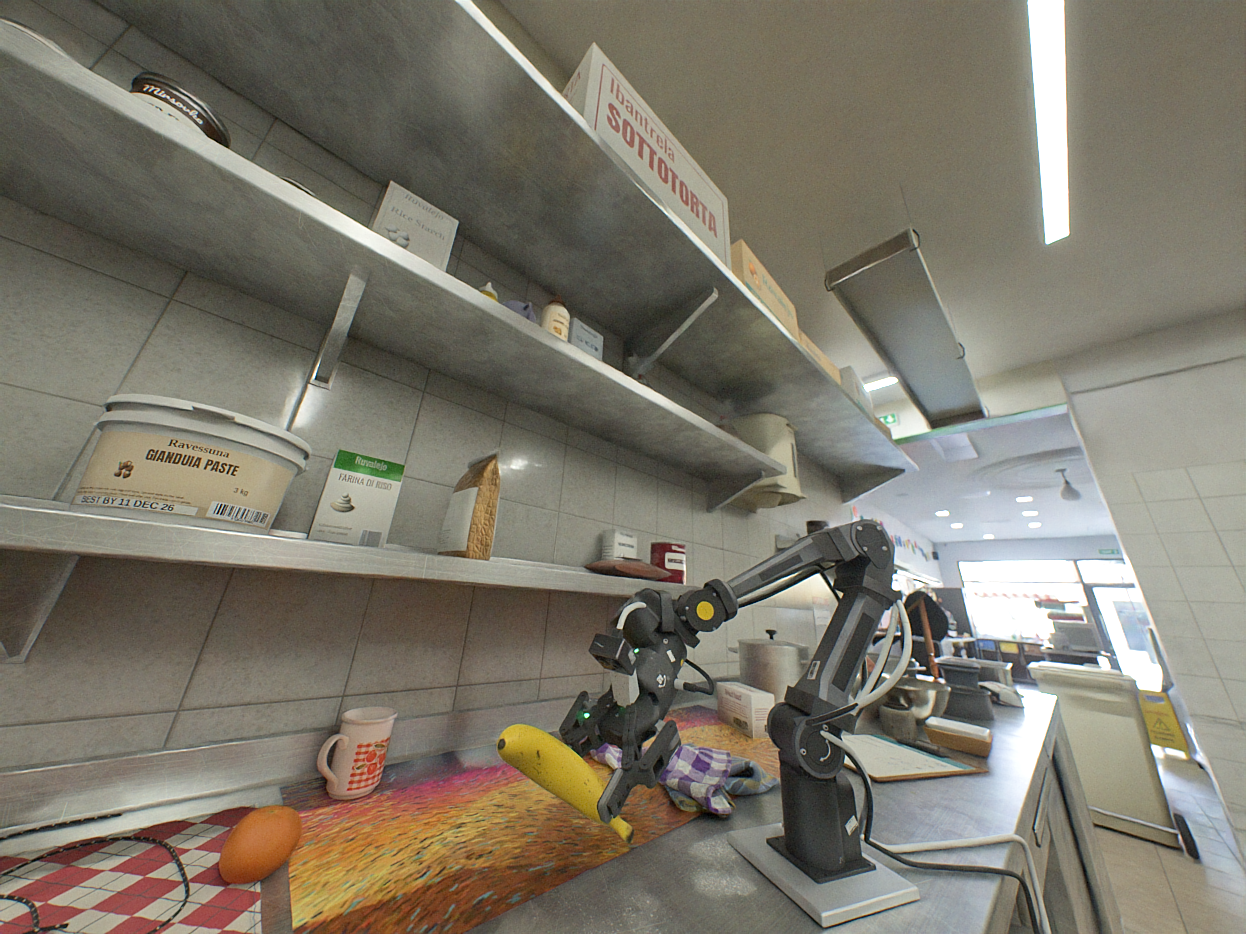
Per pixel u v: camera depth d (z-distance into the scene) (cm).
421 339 77.4
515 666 86.9
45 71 39.3
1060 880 93.8
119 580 52.9
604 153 80.4
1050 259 217.0
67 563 49.7
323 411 73.1
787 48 142.9
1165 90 146.8
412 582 76.8
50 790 44.7
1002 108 155.2
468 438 91.4
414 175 87.4
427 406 86.5
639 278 111.0
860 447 211.7
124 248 60.2
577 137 77.9
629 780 37.5
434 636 77.3
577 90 92.9
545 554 98.4
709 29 139.5
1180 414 246.0
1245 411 229.1
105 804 46.8
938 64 144.2
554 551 100.4
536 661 90.5
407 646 73.8
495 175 86.1
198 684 55.6
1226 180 174.0
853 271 186.1
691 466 138.1
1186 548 230.5
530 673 88.9
